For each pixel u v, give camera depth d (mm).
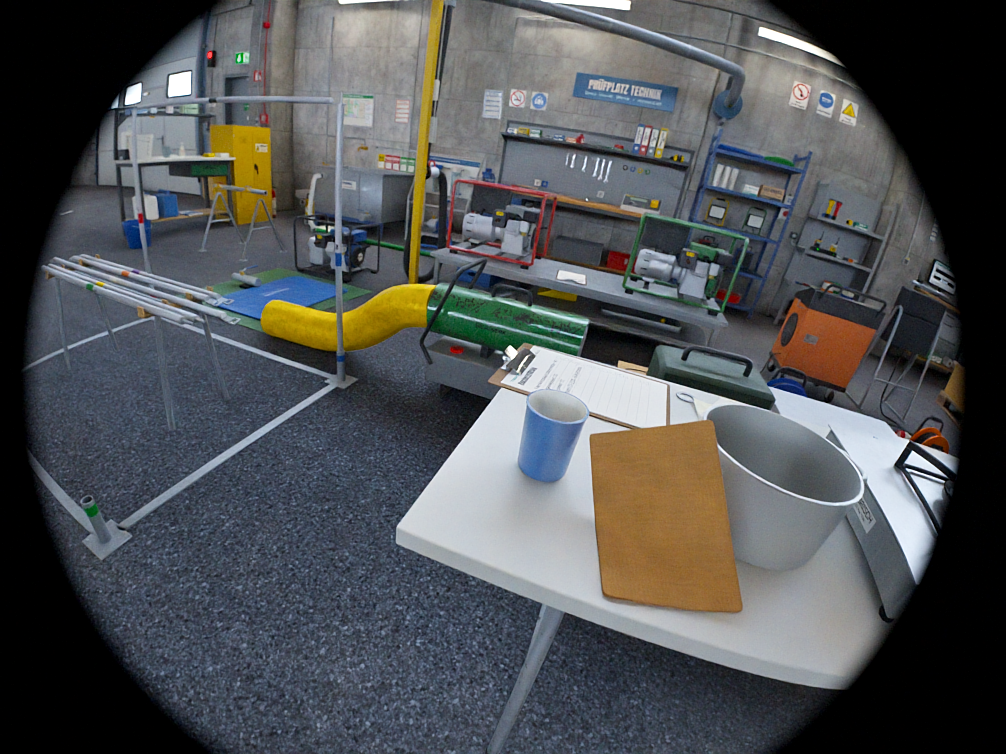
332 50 5293
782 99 3927
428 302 1914
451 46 4823
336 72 5416
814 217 4107
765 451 577
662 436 474
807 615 391
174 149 6853
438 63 2789
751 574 437
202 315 1523
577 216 5229
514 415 663
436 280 3245
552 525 468
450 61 4908
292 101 1533
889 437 1297
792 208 3956
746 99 4062
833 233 4280
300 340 2268
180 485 1305
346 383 2056
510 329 1788
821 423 1310
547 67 4600
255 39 5106
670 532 445
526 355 850
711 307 2731
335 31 5160
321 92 5612
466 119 5163
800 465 541
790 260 4548
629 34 3103
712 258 2758
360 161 5881
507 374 783
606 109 4598
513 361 811
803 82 3763
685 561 426
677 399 803
